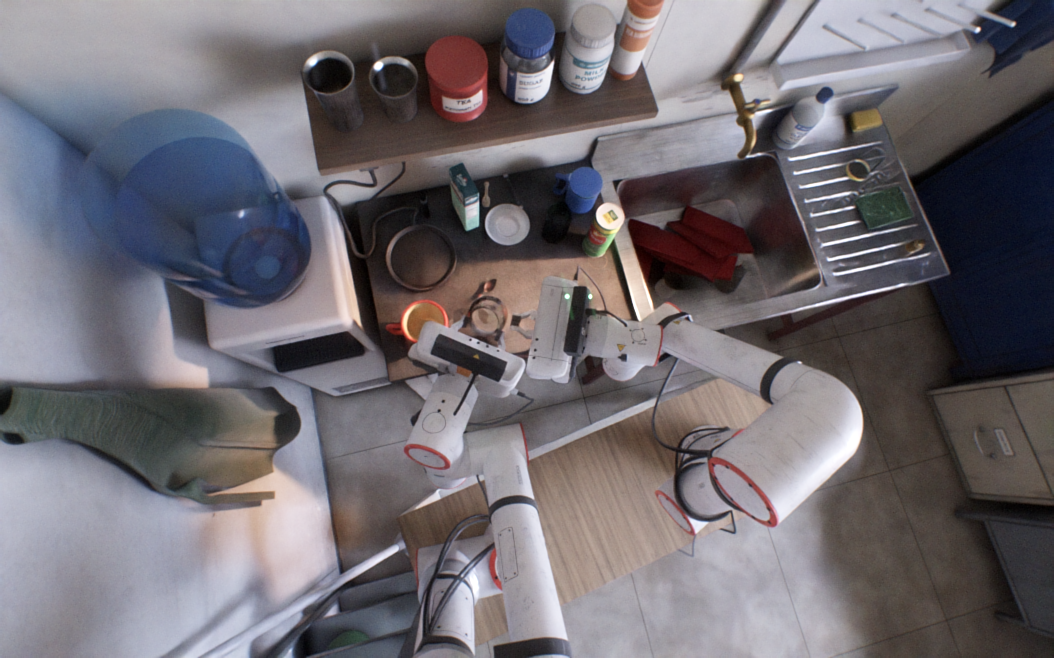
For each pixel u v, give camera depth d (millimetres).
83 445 812
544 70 834
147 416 880
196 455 1071
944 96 1586
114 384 914
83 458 806
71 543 749
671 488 1075
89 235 935
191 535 1041
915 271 1410
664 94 1227
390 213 1354
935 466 2173
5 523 655
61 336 816
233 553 1186
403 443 2045
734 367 861
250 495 1233
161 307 1115
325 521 1862
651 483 1255
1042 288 1841
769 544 2054
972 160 1977
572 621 1940
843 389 716
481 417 2089
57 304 823
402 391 2091
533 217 1380
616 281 1354
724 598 1996
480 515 1043
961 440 2126
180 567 984
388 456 2030
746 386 847
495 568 991
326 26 829
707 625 1970
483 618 1162
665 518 1239
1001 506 2154
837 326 2287
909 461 2170
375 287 1306
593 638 1932
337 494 1985
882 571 2060
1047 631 1852
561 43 950
